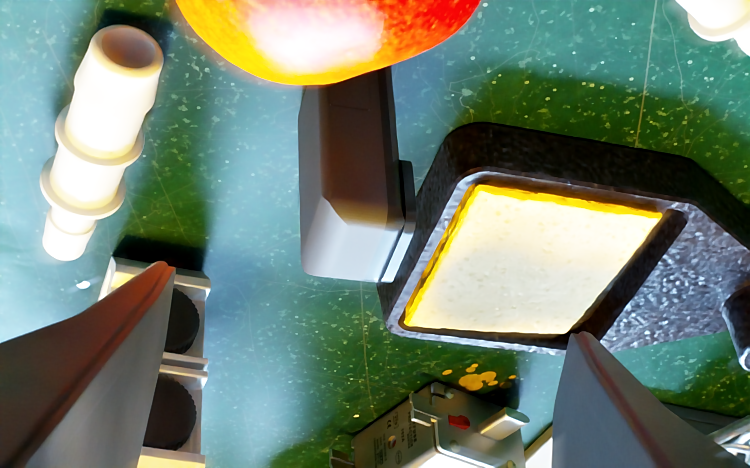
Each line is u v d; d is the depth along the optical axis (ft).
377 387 1.564
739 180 1.296
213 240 1.325
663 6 1.107
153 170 1.236
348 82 1.088
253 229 1.315
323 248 1.032
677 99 1.199
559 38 1.131
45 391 0.387
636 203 1.239
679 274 1.322
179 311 1.274
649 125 1.225
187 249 1.334
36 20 1.080
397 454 1.553
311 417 1.611
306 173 1.086
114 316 0.467
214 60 1.129
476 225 1.221
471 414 1.565
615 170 1.224
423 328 1.382
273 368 1.518
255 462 1.694
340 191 1.007
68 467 0.394
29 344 0.423
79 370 0.409
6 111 1.162
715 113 1.217
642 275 1.334
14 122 1.174
